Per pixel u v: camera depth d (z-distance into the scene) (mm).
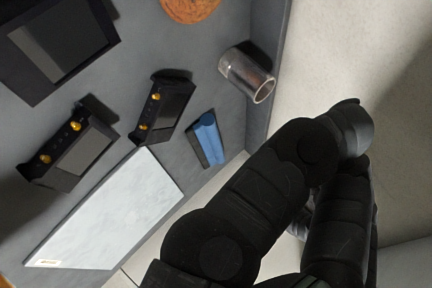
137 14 253
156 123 380
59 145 284
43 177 285
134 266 800
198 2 282
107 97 304
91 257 555
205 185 844
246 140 767
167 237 77
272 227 83
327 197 103
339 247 87
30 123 253
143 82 330
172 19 287
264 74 405
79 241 474
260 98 447
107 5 227
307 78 426
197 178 723
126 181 459
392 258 576
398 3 244
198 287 69
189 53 350
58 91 252
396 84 319
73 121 276
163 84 330
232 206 77
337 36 323
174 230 75
